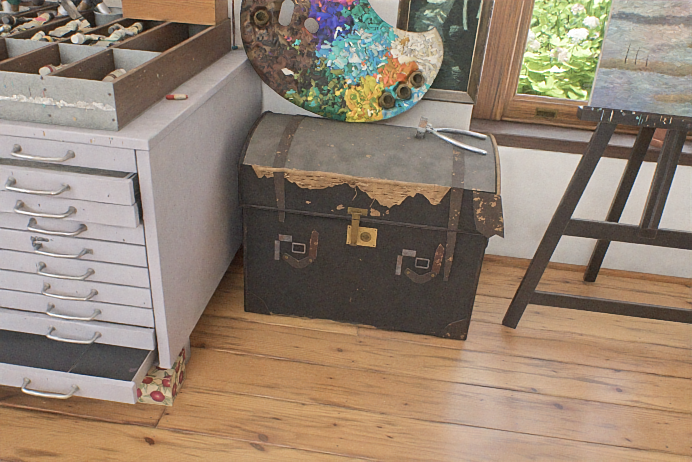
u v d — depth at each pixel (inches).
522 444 58.38
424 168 63.35
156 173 48.31
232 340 69.08
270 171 63.51
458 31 73.91
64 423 56.77
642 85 60.89
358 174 62.95
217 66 66.29
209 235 64.43
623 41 59.52
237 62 68.46
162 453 54.55
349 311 71.69
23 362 54.76
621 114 61.18
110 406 59.04
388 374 65.87
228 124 66.53
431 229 65.04
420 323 71.26
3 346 56.44
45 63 53.68
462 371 67.11
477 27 73.40
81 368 54.51
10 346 56.51
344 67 70.96
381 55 71.16
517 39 79.68
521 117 84.63
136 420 57.72
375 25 70.73
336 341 70.22
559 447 58.35
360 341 70.52
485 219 63.00
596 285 84.92
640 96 61.32
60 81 45.26
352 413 60.45
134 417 58.03
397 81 71.53
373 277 68.94
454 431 59.27
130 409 58.88
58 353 56.14
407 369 66.78
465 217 63.50
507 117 84.34
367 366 66.77
